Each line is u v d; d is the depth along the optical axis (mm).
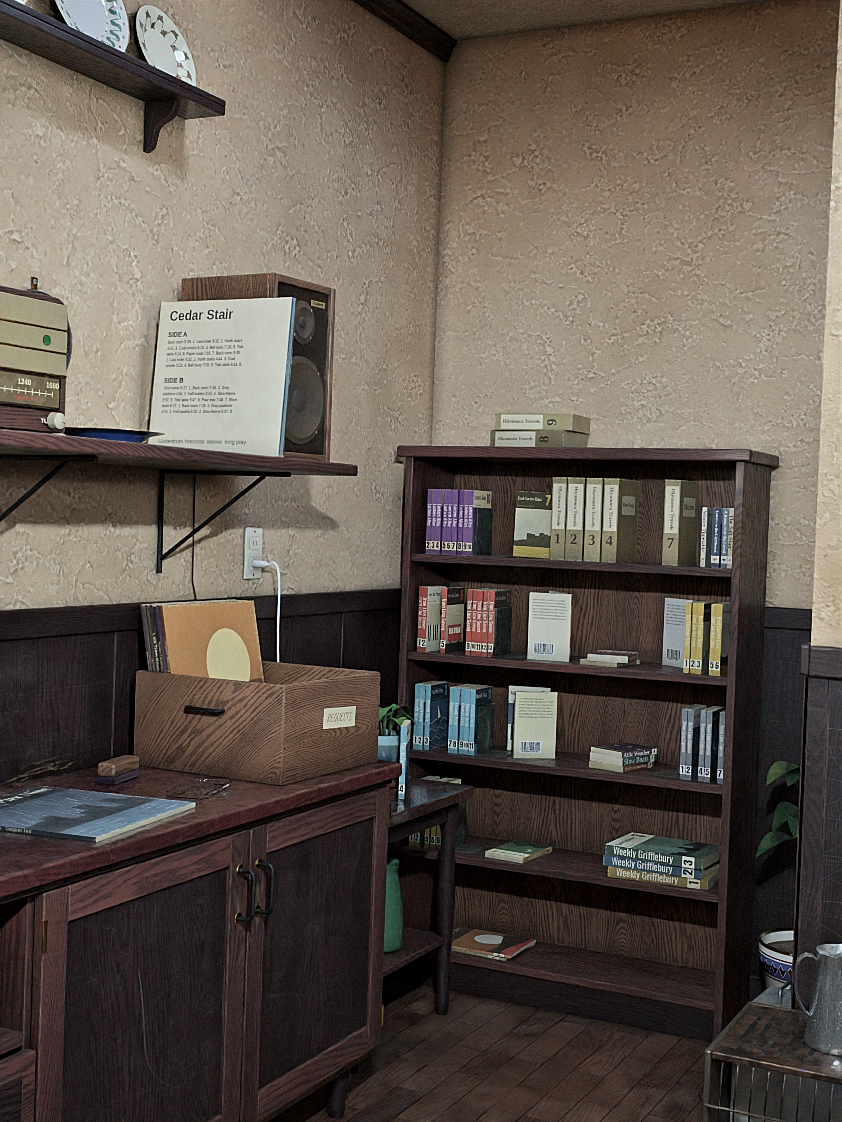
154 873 2371
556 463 4042
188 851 2452
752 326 3830
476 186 4180
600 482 3752
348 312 3788
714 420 3877
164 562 3136
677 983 3740
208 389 2949
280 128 3466
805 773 2557
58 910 2166
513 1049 3510
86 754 2925
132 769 2803
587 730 4007
